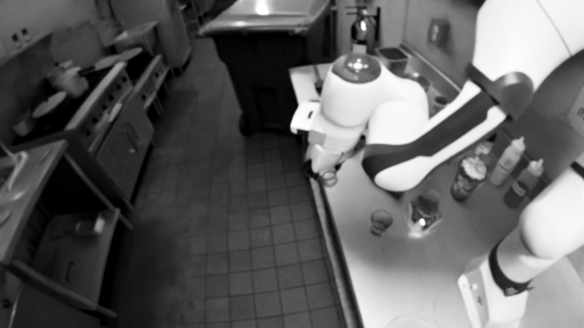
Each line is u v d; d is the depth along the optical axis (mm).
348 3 2122
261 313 1281
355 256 625
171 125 2644
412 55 1297
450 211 687
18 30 1232
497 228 621
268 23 1549
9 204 785
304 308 1292
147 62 2779
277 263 1505
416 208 658
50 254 1265
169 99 3067
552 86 538
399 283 559
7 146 1109
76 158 1316
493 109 221
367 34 1616
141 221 1762
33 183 882
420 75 1154
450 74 1039
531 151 661
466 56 904
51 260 1232
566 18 144
